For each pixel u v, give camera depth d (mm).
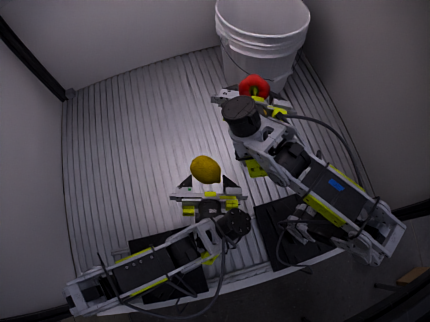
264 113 511
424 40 390
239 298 1482
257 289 1494
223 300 1484
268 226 775
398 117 586
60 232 781
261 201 841
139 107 982
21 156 664
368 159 801
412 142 553
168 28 898
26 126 721
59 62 852
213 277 758
